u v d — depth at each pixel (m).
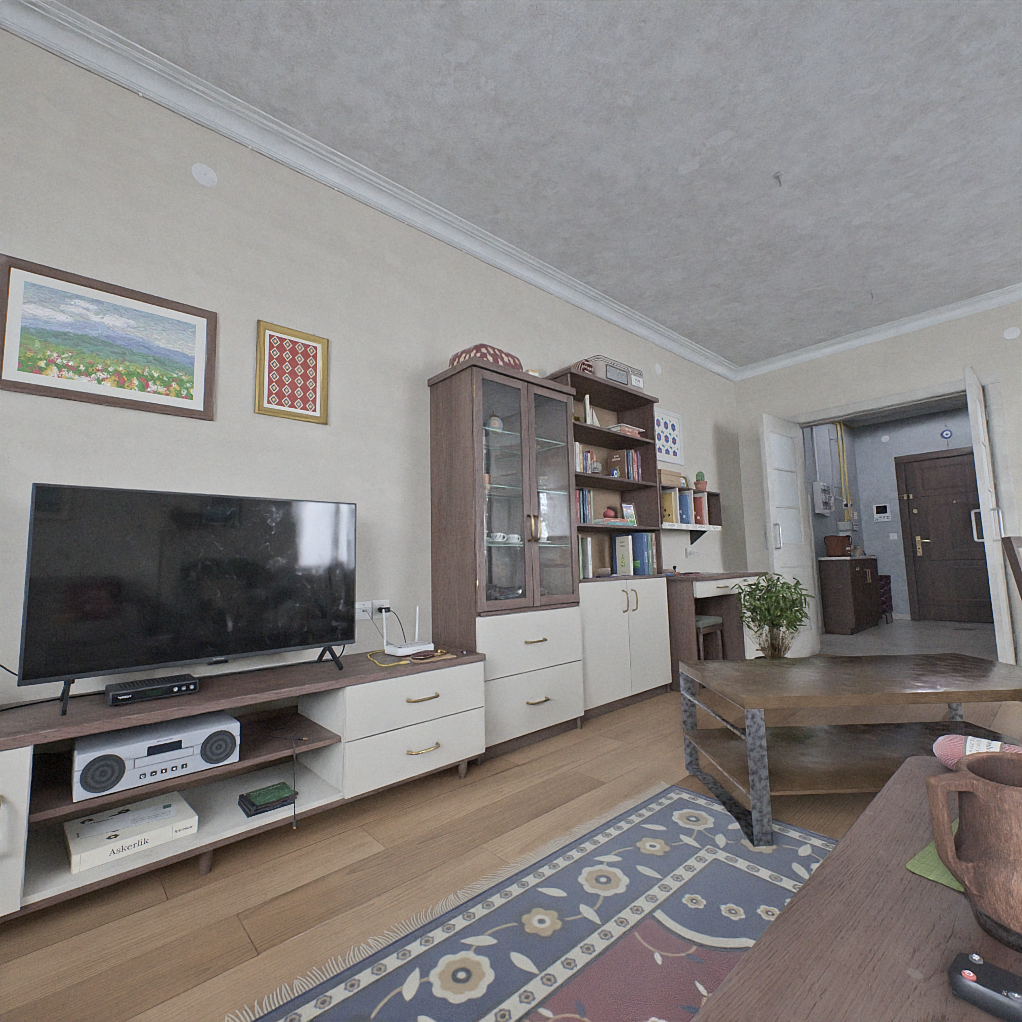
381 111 2.146
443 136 2.279
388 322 2.579
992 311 3.839
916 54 1.959
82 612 1.484
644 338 4.183
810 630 4.520
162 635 1.606
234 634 1.742
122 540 1.561
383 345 2.548
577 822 1.728
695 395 4.691
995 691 1.598
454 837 1.653
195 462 1.950
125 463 1.805
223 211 2.103
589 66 1.974
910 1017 0.472
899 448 6.961
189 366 1.960
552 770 2.166
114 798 1.344
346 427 2.375
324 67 1.952
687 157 2.433
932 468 6.689
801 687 1.687
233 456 2.041
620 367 3.366
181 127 2.027
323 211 2.399
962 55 1.968
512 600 2.434
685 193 2.672
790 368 4.883
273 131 2.209
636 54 1.932
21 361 1.642
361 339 2.469
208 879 1.461
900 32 1.875
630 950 1.151
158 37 1.827
